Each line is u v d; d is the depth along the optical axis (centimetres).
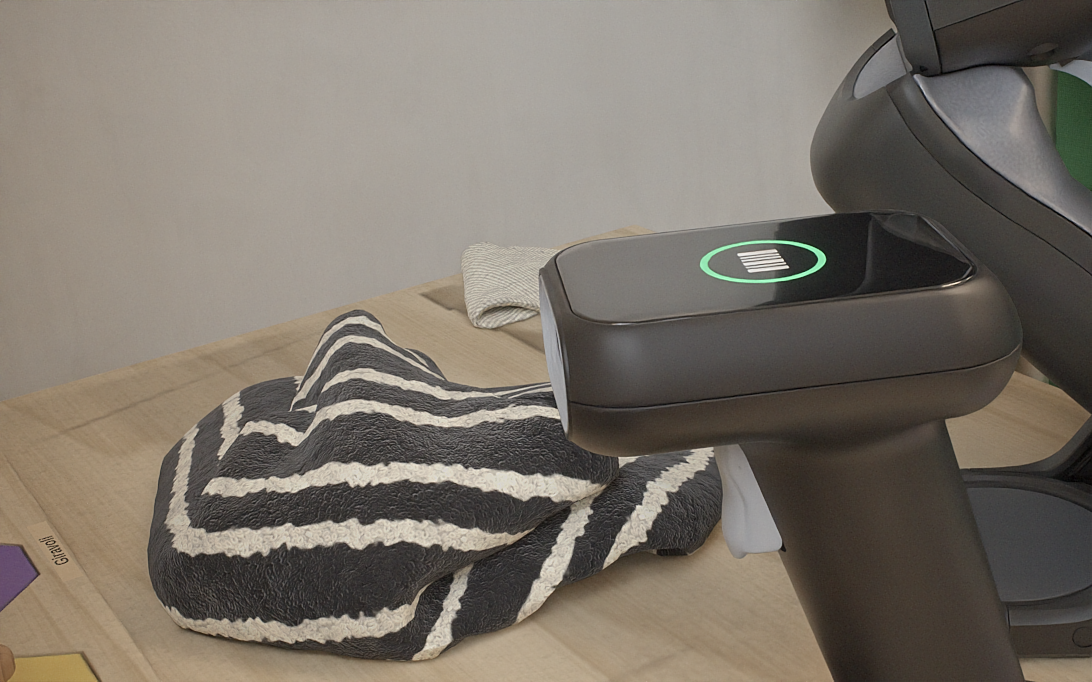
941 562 37.0
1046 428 65.0
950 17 44.9
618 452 33.9
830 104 50.6
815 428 34.0
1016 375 69.8
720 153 100.7
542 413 55.1
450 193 91.6
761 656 52.0
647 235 37.9
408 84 88.4
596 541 54.6
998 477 58.0
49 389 76.8
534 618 55.1
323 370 60.5
